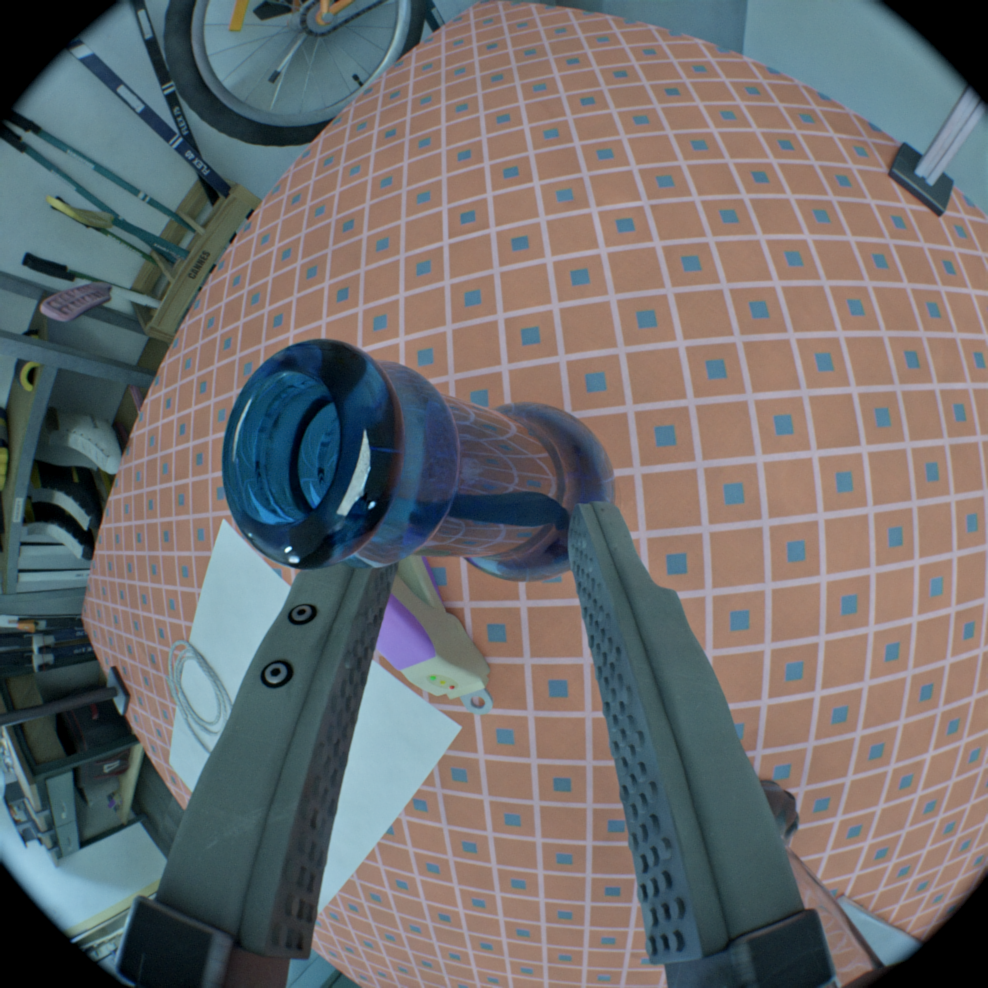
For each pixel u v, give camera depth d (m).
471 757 0.280
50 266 0.557
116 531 0.448
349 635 0.063
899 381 0.203
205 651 0.372
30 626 0.908
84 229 0.608
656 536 0.253
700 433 0.247
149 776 1.661
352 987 0.563
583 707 0.259
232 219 0.739
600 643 0.078
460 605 0.288
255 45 0.582
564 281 0.277
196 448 0.385
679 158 0.253
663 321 0.256
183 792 0.402
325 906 0.324
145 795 1.707
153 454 0.417
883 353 0.207
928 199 0.176
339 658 0.058
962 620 0.177
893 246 0.200
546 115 0.287
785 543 0.228
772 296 0.233
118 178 0.563
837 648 0.211
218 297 0.394
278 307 0.358
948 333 0.186
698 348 0.249
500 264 0.291
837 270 0.217
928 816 0.160
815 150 0.216
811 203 0.221
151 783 1.659
